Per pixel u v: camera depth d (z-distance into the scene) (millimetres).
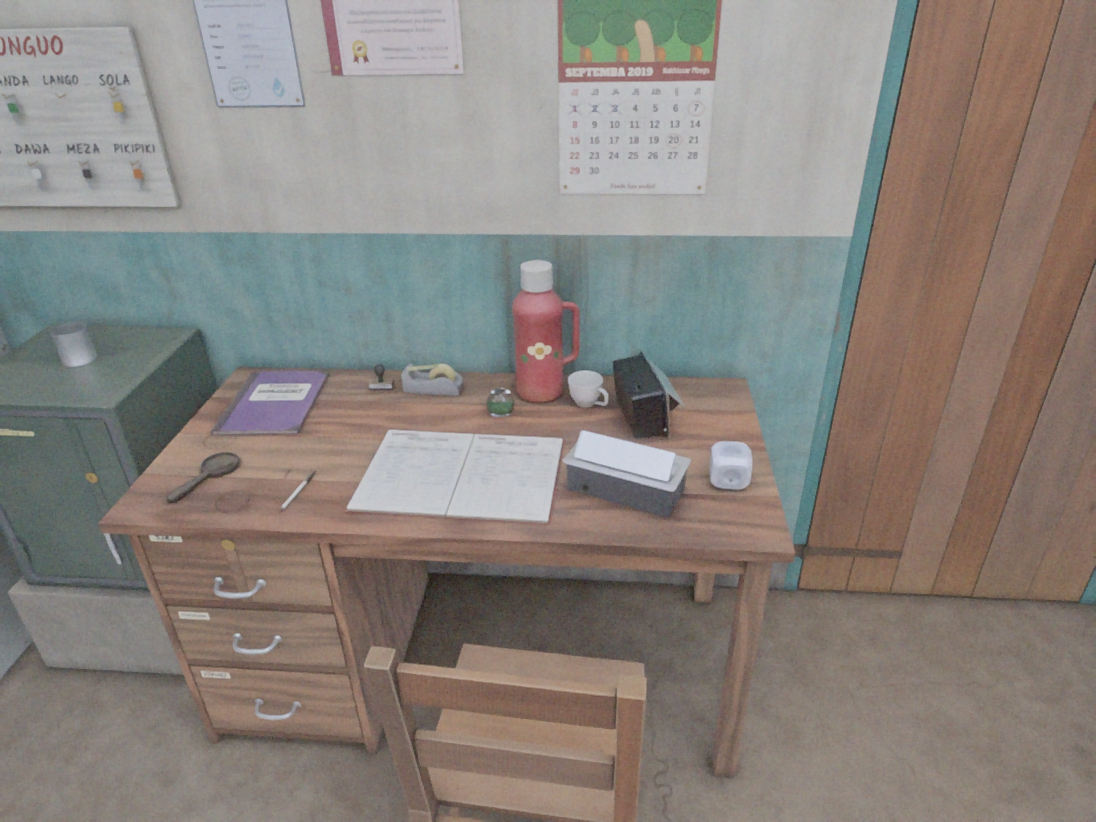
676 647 2226
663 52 1638
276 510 1597
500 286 1955
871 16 1571
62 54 1731
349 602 1724
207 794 1872
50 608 2076
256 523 1562
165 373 1938
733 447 1624
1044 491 2130
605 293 1940
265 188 1875
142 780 1907
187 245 1972
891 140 1691
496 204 1845
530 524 1540
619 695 1024
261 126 1797
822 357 1980
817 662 2169
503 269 1930
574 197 1819
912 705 2041
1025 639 2222
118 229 1966
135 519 1582
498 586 2453
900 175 1726
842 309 1906
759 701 2063
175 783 1899
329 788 1878
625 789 1176
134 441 1819
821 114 1676
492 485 1637
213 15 1678
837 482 2177
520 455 1730
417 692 1112
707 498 1598
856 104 1660
